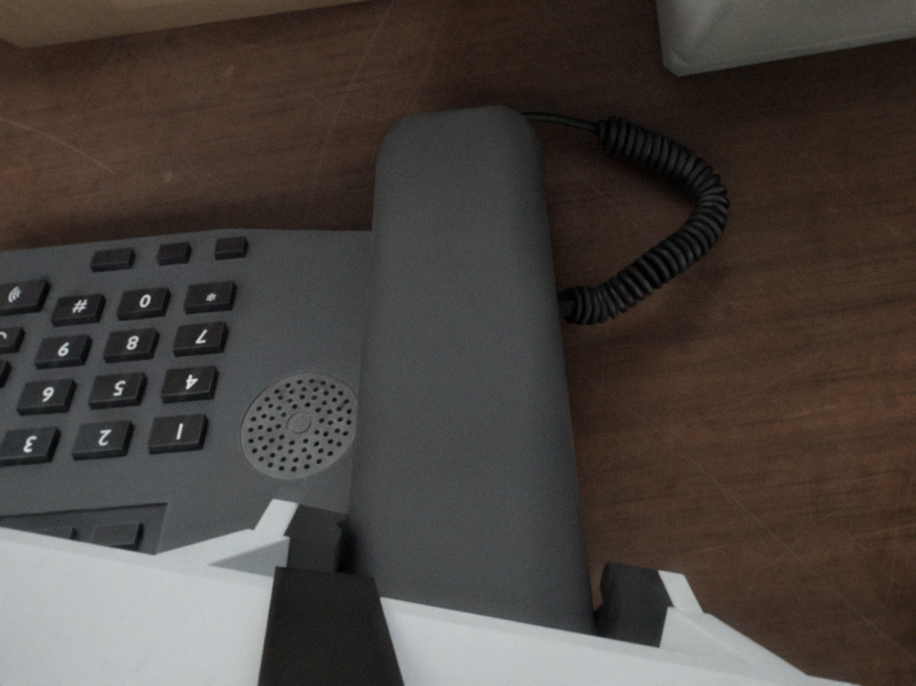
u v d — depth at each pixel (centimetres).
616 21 29.1
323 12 29.8
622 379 29.5
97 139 30.6
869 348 28.9
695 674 11.1
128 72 30.4
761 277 29.0
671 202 29.2
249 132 30.2
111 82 30.5
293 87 30.0
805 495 29.2
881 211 28.7
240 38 30.1
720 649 14.0
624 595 15.2
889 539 29.0
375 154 29.9
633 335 29.4
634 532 29.6
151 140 30.4
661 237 29.2
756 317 29.1
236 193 30.3
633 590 15.5
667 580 16.1
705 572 29.5
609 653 11.3
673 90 29.1
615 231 29.3
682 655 11.7
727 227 29.1
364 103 29.8
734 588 29.4
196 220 30.4
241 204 30.3
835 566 29.2
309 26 29.9
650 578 16.1
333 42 29.8
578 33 29.2
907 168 28.6
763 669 11.8
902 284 28.7
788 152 28.9
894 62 28.5
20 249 30.9
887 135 28.6
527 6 29.3
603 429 29.6
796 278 29.0
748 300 29.1
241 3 28.3
